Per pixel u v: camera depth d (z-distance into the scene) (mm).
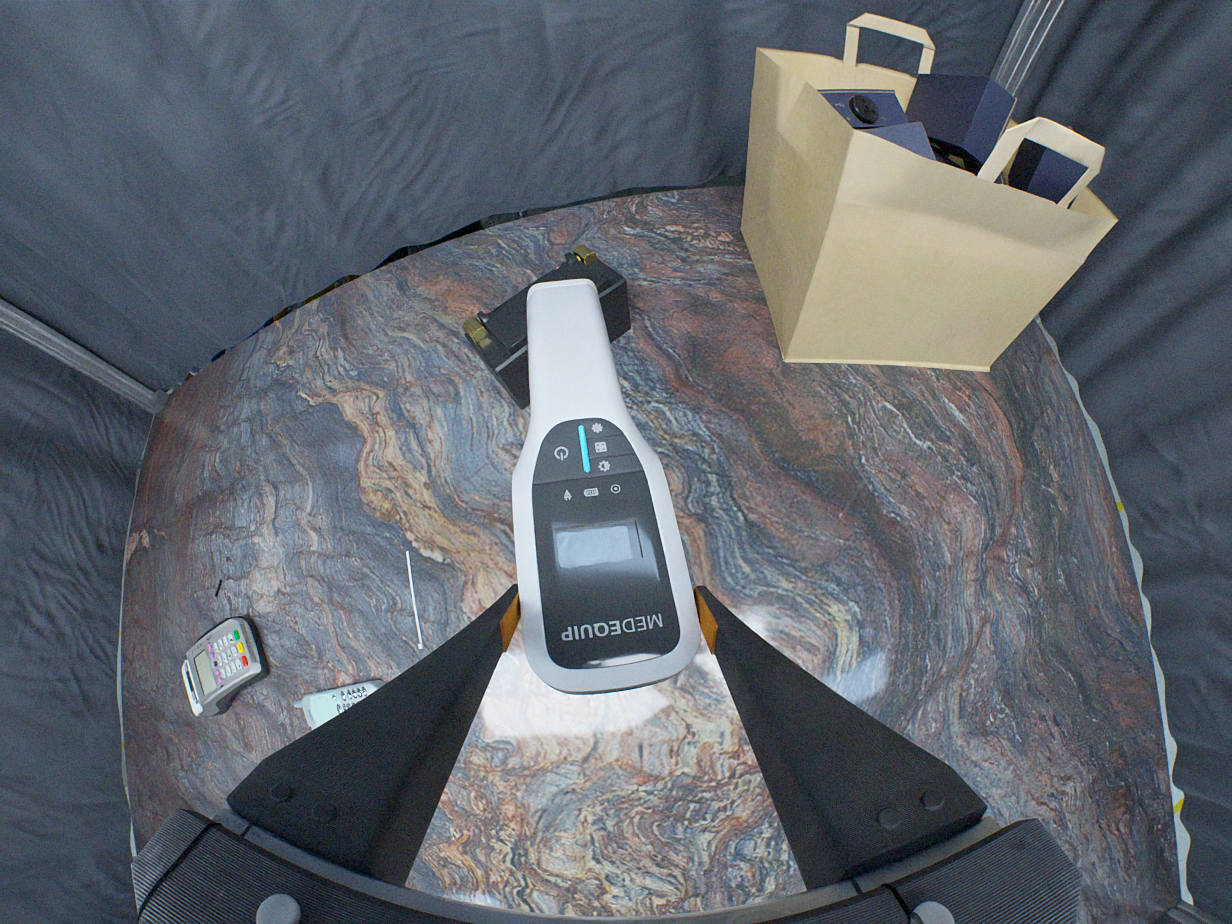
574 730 318
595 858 264
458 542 391
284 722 334
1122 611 226
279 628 379
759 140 316
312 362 516
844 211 224
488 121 396
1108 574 249
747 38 302
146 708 343
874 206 213
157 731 326
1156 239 153
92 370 394
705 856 253
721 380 415
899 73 225
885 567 328
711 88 384
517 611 149
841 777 50
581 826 280
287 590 395
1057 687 227
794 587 338
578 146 460
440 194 496
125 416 513
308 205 408
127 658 383
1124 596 231
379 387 473
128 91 134
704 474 384
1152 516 218
